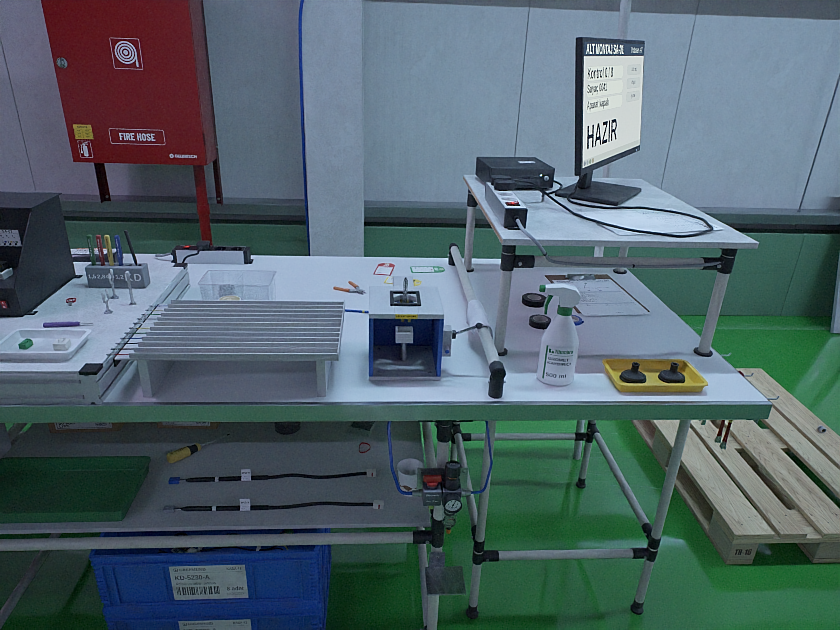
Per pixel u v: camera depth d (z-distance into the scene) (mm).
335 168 3328
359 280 2030
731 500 2329
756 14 3610
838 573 2210
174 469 1704
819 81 3792
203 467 1716
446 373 1485
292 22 3483
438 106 3720
